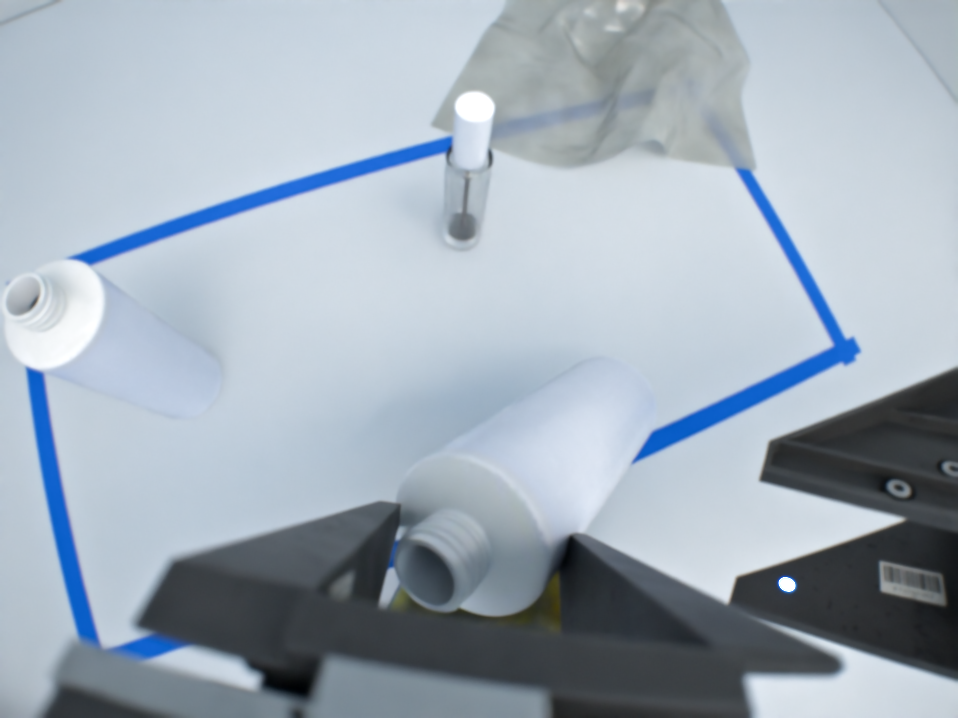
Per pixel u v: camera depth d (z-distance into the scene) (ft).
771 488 1.159
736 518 1.134
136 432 1.072
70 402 1.073
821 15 1.642
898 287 1.345
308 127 1.313
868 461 0.393
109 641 0.951
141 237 1.193
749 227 1.346
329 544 0.276
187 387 0.965
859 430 0.442
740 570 1.103
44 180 1.214
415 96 1.366
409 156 1.311
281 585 0.194
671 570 1.092
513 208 1.295
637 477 1.141
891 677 1.058
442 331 1.193
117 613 0.968
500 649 0.172
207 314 1.156
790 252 1.336
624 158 1.368
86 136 1.259
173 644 0.964
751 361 1.240
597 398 0.658
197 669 0.957
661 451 1.161
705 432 1.182
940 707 1.043
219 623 0.177
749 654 0.196
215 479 1.062
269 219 1.233
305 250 1.218
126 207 1.211
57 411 1.065
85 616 0.957
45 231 1.176
